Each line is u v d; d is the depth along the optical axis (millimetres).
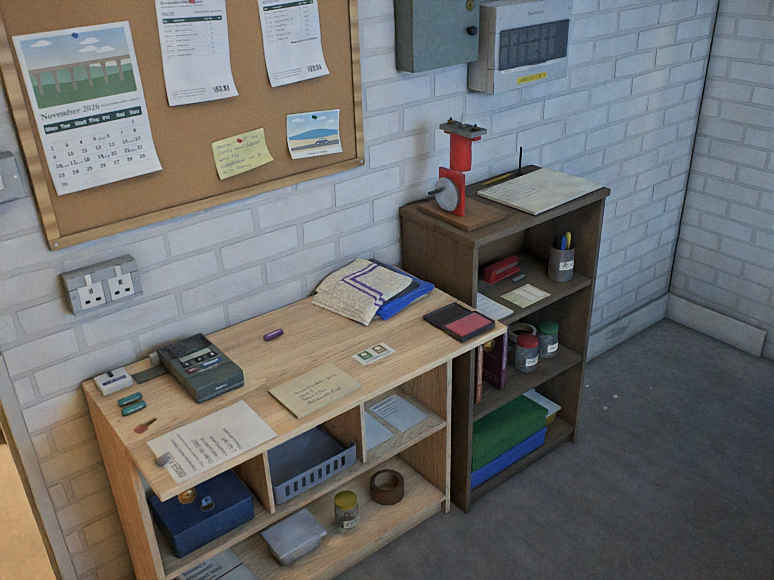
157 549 1560
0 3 1234
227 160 1603
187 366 1554
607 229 2682
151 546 1547
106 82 1385
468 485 2161
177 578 1906
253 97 1589
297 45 1610
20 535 2196
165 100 1470
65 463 1637
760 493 2247
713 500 2228
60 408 1581
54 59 1316
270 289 1820
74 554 1740
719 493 2253
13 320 1451
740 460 2380
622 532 2128
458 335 1676
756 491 2255
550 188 2037
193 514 1665
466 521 2186
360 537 2045
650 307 3078
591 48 2256
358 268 1908
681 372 2827
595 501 2241
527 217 1886
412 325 1751
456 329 1701
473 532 2147
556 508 2220
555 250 2139
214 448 1375
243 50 1536
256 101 1597
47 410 1563
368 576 2019
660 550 2065
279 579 1926
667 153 2752
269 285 1814
